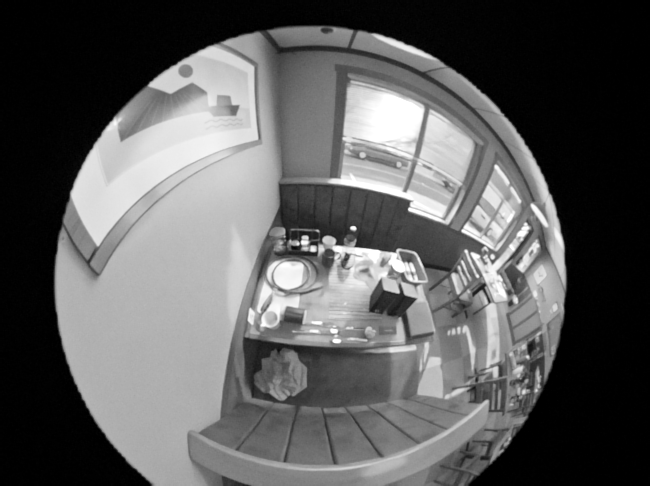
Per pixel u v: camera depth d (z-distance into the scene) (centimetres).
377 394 73.7
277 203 110.5
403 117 49.0
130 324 12.8
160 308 22.1
